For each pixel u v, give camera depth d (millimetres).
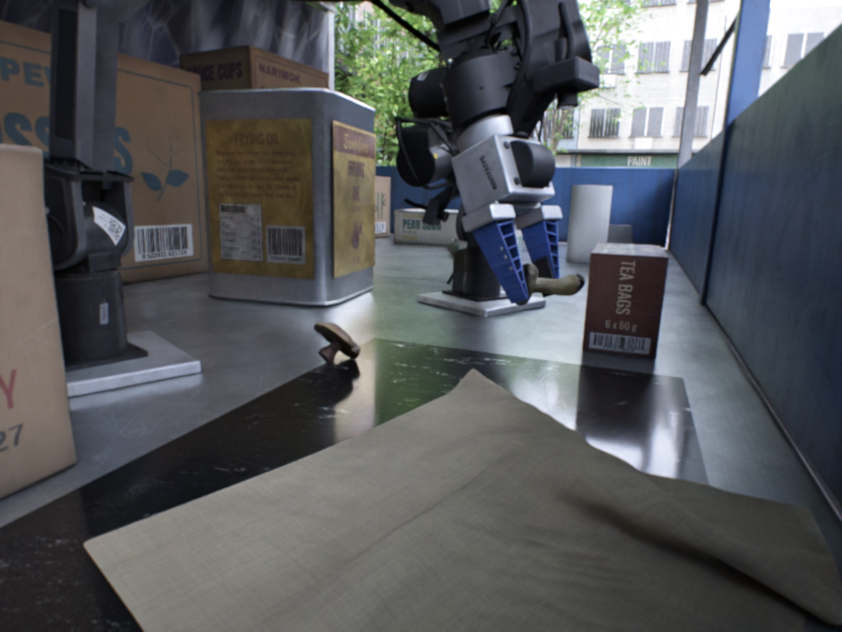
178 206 1123
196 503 308
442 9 407
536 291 435
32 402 318
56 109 466
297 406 456
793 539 289
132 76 993
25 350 311
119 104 975
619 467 301
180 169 1116
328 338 583
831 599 236
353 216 933
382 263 1463
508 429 413
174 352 563
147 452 373
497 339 702
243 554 265
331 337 575
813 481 357
